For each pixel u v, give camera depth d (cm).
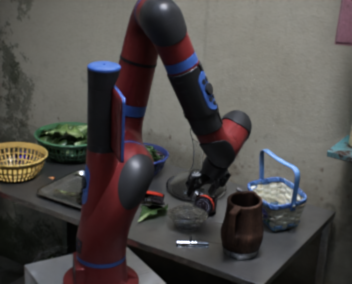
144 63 191.5
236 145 192.2
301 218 240.4
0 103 325.3
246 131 198.4
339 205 247.9
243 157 263.6
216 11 253.1
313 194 252.2
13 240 346.5
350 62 231.8
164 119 278.1
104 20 280.6
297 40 239.7
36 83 309.6
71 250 326.3
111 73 170.0
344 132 239.6
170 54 175.2
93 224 181.0
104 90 170.9
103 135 174.9
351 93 234.5
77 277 186.0
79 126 285.8
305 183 252.7
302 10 235.8
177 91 180.8
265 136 256.3
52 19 294.9
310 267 260.9
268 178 239.7
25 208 335.3
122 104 164.2
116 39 280.0
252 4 244.9
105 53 284.8
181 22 174.0
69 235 319.5
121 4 274.2
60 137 272.5
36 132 279.1
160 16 171.4
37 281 191.6
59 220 325.1
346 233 249.3
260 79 251.1
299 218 230.6
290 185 237.1
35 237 337.1
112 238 181.5
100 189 179.2
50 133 277.2
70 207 238.1
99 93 171.1
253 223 207.3
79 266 186.7
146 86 193.9
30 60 307.9
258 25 245.9
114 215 179.0
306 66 240.5
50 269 198.0
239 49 252.4
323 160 246.6
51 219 327.8
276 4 240.2
